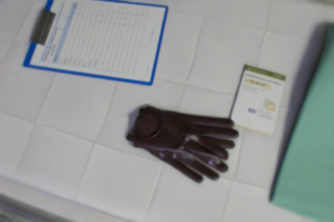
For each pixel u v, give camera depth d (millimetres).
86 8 1052
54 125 897
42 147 872
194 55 956
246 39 965
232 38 970
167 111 873
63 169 841
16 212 913
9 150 873
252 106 866
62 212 888
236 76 918
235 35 974
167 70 942
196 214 769
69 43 1001
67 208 892
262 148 826
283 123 849
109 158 847
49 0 1080
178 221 765
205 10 1020
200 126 848
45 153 864
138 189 806
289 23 978
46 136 885
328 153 781
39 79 961
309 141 796
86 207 875
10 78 970
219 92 902
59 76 960
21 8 1080
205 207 775
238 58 941
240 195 781
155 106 899
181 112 886
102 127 885
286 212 753
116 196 801
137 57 963
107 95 923
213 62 942
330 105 809
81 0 1068
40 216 904
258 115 854
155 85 925
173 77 932
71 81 950
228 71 926
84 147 864
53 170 841
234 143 822
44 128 895
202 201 782
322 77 826
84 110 909
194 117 859
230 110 877
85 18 1036
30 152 867
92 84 941
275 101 867
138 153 847
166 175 817
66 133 884
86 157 852
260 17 994
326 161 774
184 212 773
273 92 878
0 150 874
